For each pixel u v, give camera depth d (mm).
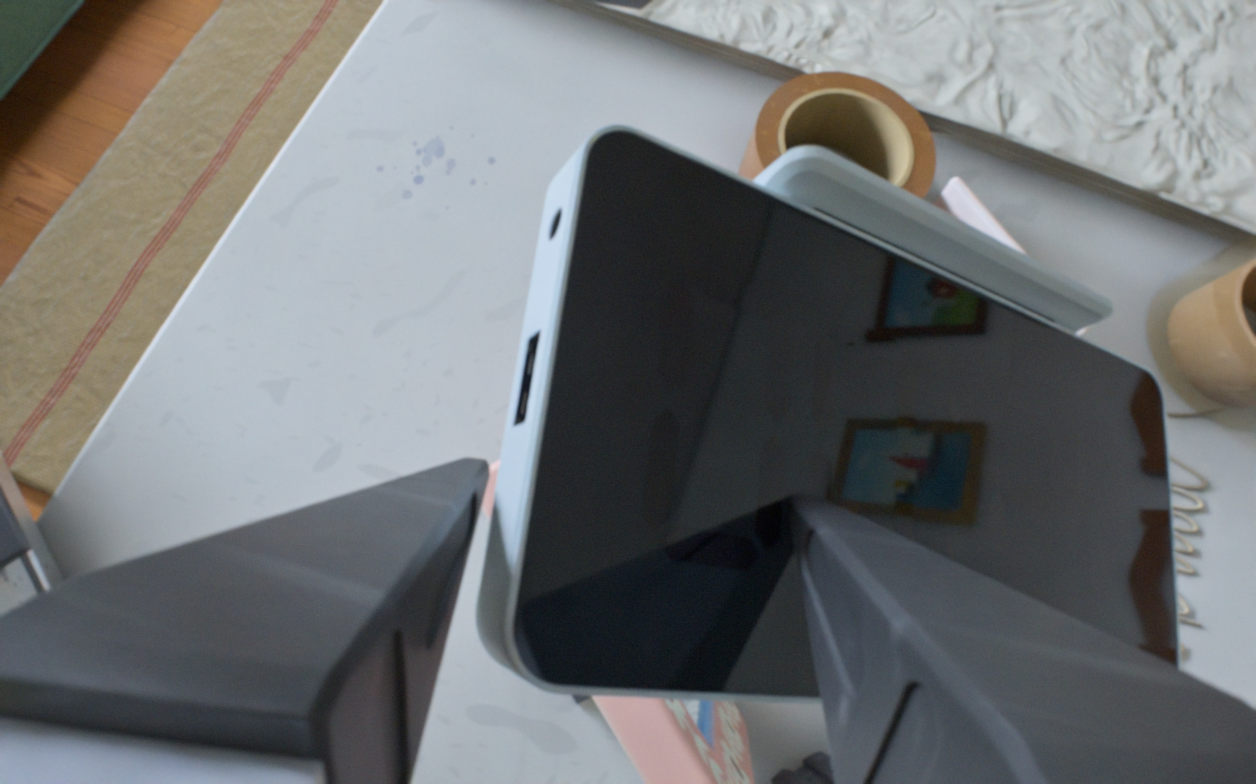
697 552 92
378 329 392
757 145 386
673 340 96
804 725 338
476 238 413
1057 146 428
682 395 95
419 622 65
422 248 410
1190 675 57
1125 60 454
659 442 92
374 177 423
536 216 420
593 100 449
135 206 1226
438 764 325
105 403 1113
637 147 99
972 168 447
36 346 1137
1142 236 437
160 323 1160
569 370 88
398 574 60
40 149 1263
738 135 446
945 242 123
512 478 88
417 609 64
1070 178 445
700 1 451
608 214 94
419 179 424
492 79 451
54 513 352
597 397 89
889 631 64
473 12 468
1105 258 431
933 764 54
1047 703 50
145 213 1223
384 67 450
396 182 423
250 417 373
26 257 1182
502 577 83
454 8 468
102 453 363
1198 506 381
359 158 427
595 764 328
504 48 459
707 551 93
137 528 352
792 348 106
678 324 97
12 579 306
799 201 115
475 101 444
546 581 82
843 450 108
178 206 1232
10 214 1218
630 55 462
